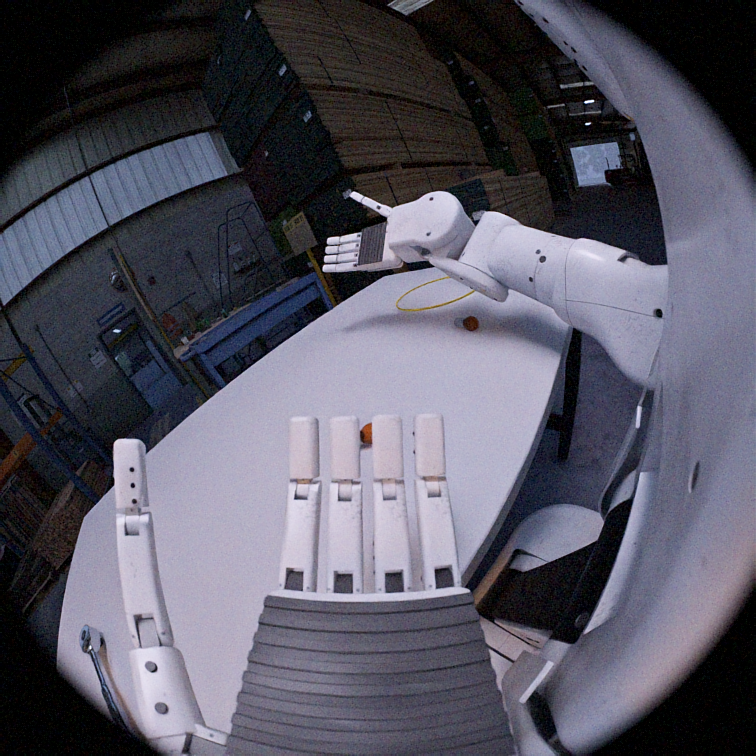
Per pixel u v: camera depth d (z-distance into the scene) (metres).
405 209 0.319
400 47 2.305
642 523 0.089
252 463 0.317
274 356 0.679
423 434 0.116
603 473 0.741
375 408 0.316
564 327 0.291
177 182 4.103
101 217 3.093
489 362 0.300
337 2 1.401
